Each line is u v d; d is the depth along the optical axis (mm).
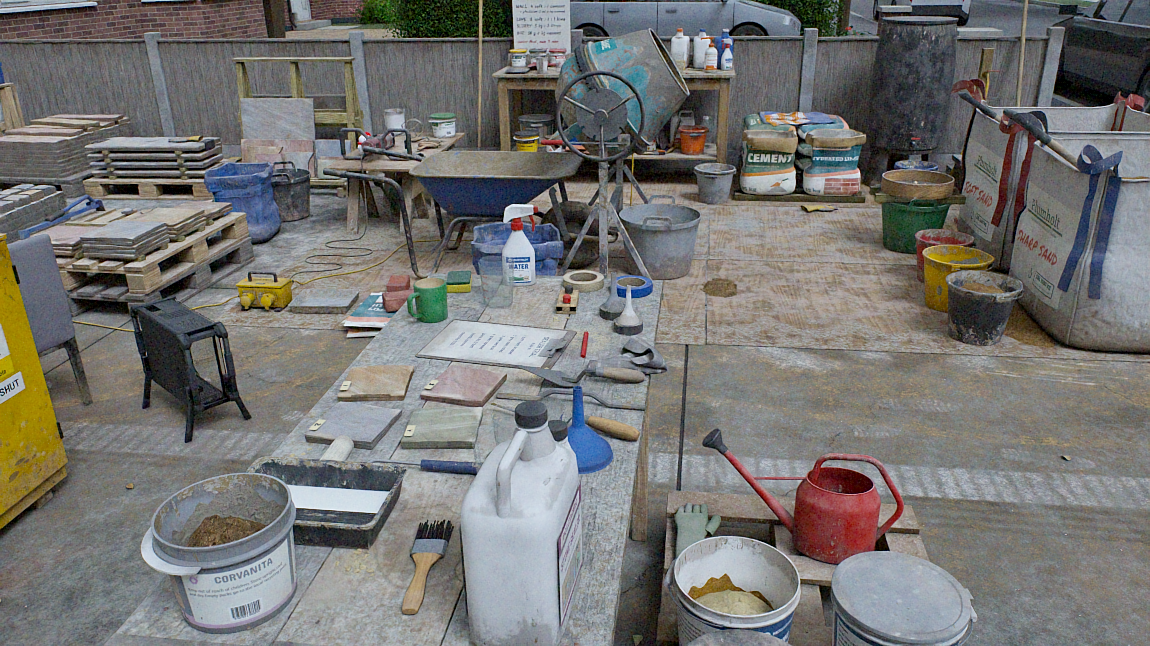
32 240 3264
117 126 7337
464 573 1140
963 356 3883
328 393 1844
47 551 2694
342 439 1592
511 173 5142
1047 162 4058
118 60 7715
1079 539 2668
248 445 3265
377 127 7630
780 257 5169
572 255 4544
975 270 4208
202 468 3122
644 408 1746
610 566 1307
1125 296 3735
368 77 7473
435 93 7441
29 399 2789
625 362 1904
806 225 5767
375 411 1726
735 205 6262
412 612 1211
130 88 7803
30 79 7896
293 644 1167
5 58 7853
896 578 1954
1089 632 2305
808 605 2236
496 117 7455
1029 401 3487
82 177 6842
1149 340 3785
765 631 1882
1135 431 3258
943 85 6250
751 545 2097
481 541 1072
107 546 2712
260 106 6834
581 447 1551
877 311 4369
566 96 4463
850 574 1969
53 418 2897
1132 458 3086
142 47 7638
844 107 7035
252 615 1188
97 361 3978
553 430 1310
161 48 7621
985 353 3895
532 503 1070
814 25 17538
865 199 6240
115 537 2754
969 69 6800
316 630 1191
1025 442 3198
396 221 6009
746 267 5013
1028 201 4300
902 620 1831
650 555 2629
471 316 2228
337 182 6625
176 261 4836
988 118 5006
